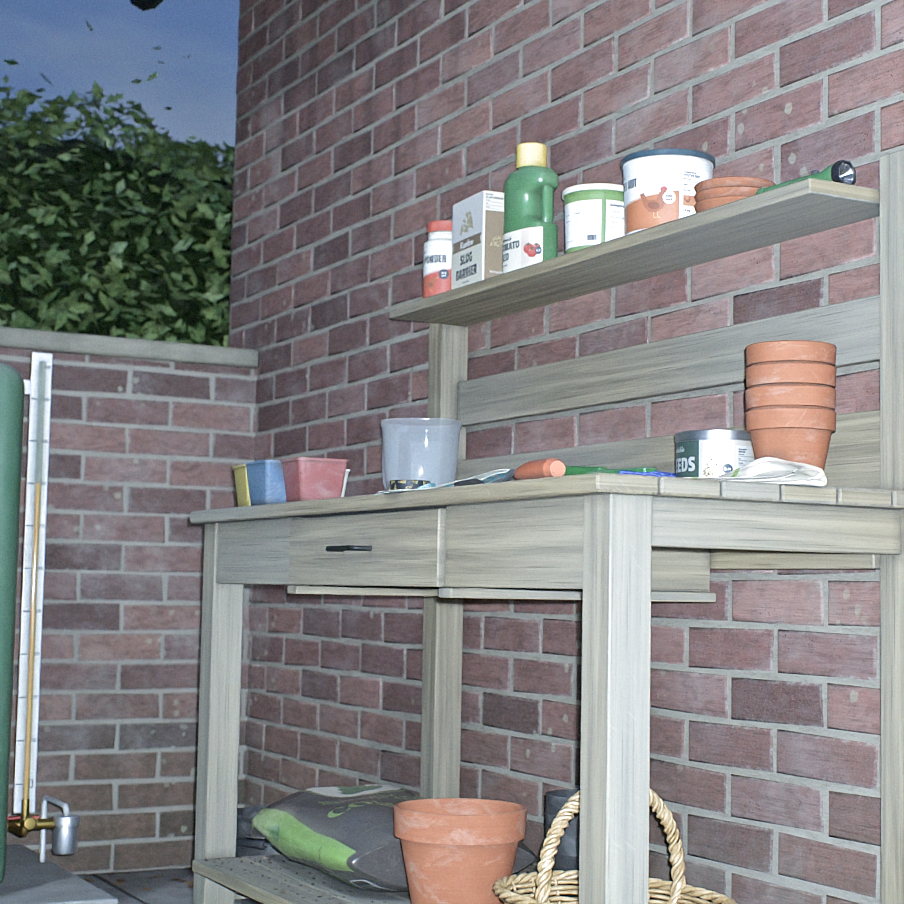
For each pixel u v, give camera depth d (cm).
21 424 344.7
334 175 409.9
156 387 434.2
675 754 274.1
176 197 557.8
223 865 300.4
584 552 201.2
